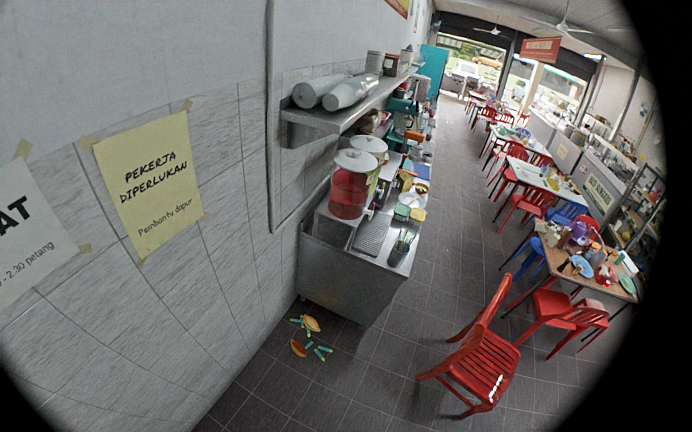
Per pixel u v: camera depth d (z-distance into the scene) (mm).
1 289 183
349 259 1238
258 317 1240
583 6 1753
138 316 483
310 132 846
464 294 1823
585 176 2969
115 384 419
